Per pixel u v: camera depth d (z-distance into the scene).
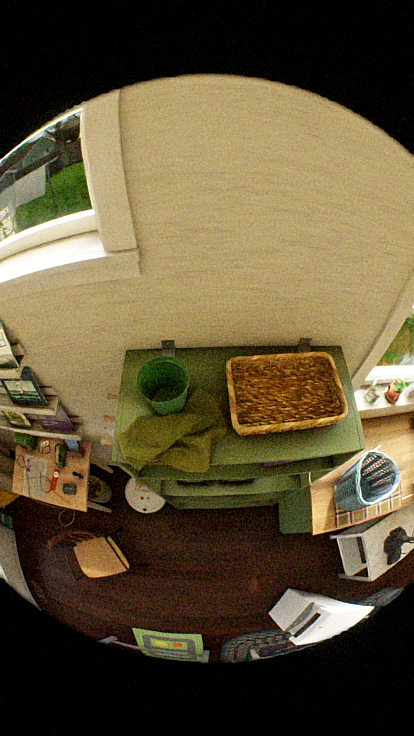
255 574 1.649
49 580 1.446
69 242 0.615
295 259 0.613
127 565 1.379
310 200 0.473
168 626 1.331
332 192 0.445
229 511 1.955
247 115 0.306
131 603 1.463
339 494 1.189
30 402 1.099
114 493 2.023
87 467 1.556
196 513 1.951
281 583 1.580
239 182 0.451
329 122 0.277
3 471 1.708
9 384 1.023
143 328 0.816
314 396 0.785
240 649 1.097
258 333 0.845
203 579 1.640
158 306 0.744
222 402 0.794
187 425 0.711
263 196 0.477
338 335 0.850
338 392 0.749
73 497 1.443
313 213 0.500
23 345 0.851
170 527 1.887
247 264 0.632
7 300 0.661
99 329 0.810
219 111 0.300
